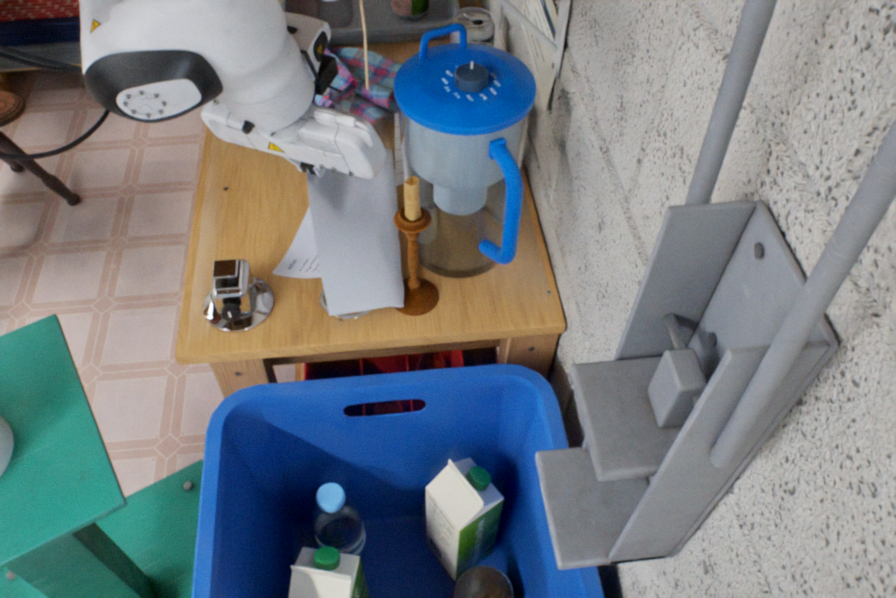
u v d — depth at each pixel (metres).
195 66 0.601
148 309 1.948
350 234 0.861
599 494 0.601
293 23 0.723
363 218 0.884
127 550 1.539
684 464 0.434
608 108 0.667
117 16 0.587
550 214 0.921
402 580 1.034
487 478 0.898
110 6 0.599
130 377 1.818
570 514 0.590
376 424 0.906
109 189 2.226
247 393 0.841
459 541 0.906
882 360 0.319
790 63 0.370
